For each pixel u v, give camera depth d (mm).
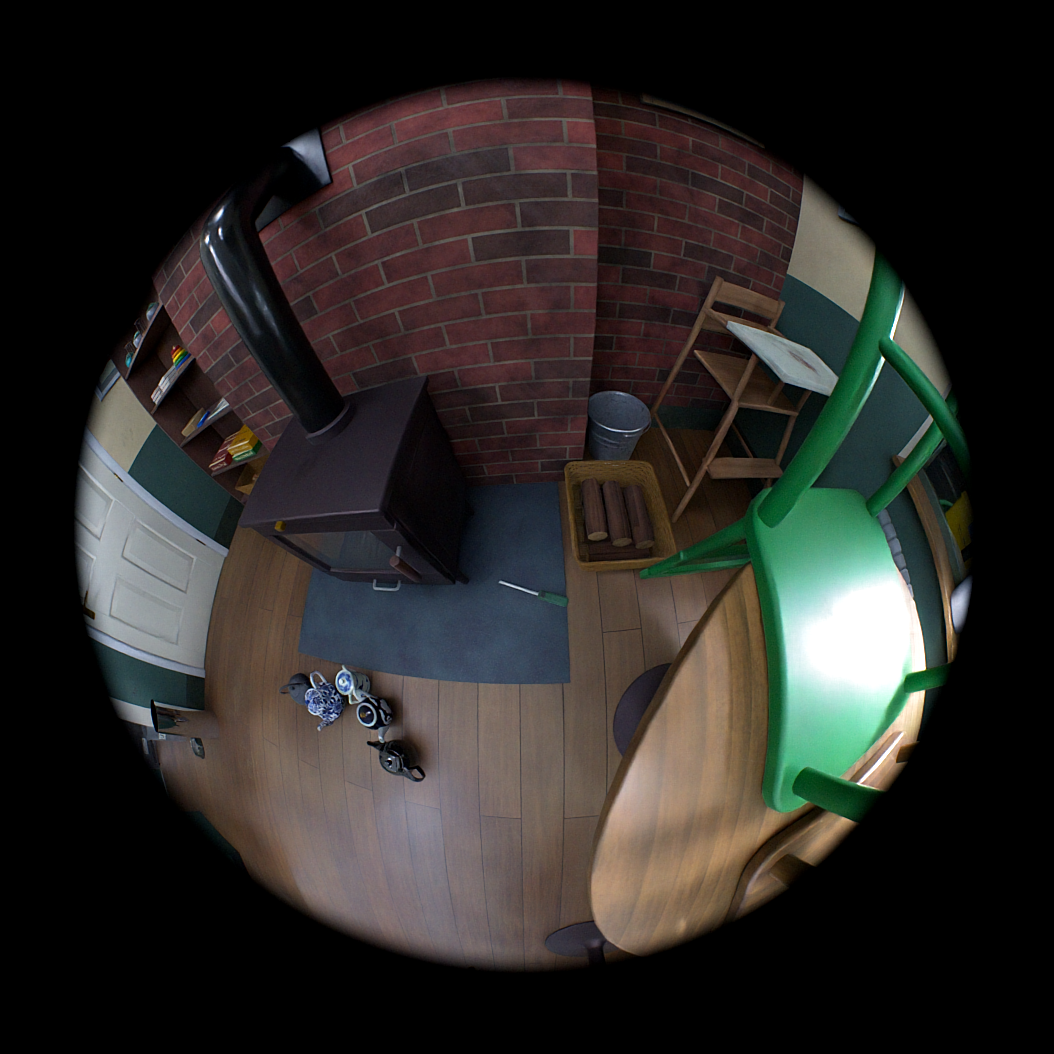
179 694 530
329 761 685
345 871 357
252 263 168
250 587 1095
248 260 156
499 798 644
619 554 965
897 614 135
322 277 392
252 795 476
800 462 168
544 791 651
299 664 895
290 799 538
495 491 1225
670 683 209
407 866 446
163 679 449
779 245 356
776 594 202
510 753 731
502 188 282
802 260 329
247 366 535
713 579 948
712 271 582
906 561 252
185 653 705
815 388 385
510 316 585
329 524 499
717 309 719
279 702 796
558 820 584
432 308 547
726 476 804
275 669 876
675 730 184
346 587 1060
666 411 1247
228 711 721
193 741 504
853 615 165
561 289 516
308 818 501
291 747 691
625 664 847
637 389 1147
